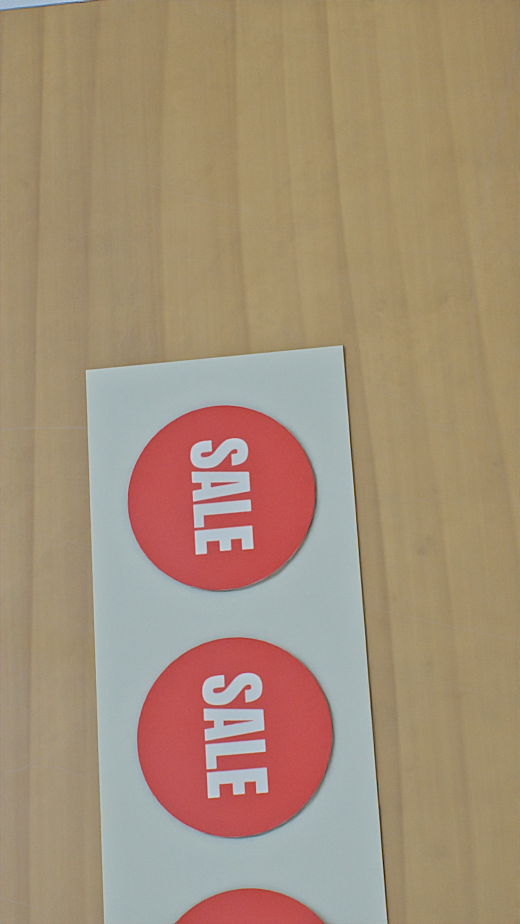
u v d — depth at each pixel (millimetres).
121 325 385
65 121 400
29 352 385
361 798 352
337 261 385
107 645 365
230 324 383
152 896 350
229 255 388
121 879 351
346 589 364
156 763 356
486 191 387
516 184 387
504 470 369
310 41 401
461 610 362
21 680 365
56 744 360
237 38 402
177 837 353
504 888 346
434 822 350
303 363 379
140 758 357
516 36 397
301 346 380
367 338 380
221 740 356
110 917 349
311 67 399
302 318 382
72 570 370
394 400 375
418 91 395
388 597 364
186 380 380
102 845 353
